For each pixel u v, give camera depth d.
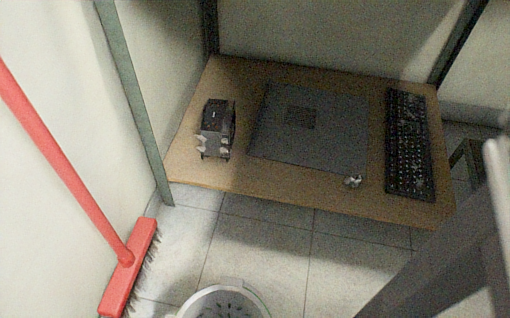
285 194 0.993
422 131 1.126
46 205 0.605
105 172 0.782
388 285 0.379
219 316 0.801
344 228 1.116
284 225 1.118
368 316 0.430
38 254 0.607
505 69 1.207
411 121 1.149
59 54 0.573
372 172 1.045
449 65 1.198
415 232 1.112
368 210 0.967
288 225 1.119
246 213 1.142
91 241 0.774
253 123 1.157
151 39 0.894
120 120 0.809
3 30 0.461
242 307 0.758
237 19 1.268
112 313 0.738
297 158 1.068
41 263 0.619
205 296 0.735
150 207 1.065
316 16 1.198
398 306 0.340
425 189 0.998
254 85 1.270
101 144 0.746
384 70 1.307
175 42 1.058
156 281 1.005
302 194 0.994
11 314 0.567
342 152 1.086
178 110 1.189
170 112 1.117
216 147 0.978
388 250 1.074
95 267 0.812
